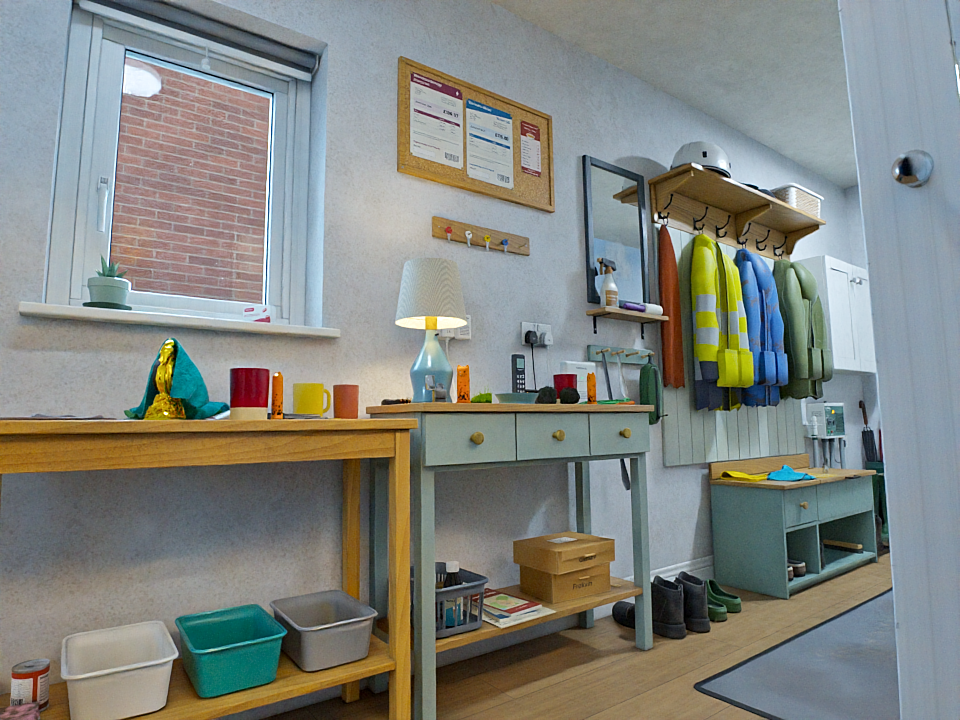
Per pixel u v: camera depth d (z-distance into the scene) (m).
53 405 1.272
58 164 1.435
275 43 1.730
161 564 1.366
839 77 2.671
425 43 1.977
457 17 2.072
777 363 2.829
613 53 2.498
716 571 2.607
